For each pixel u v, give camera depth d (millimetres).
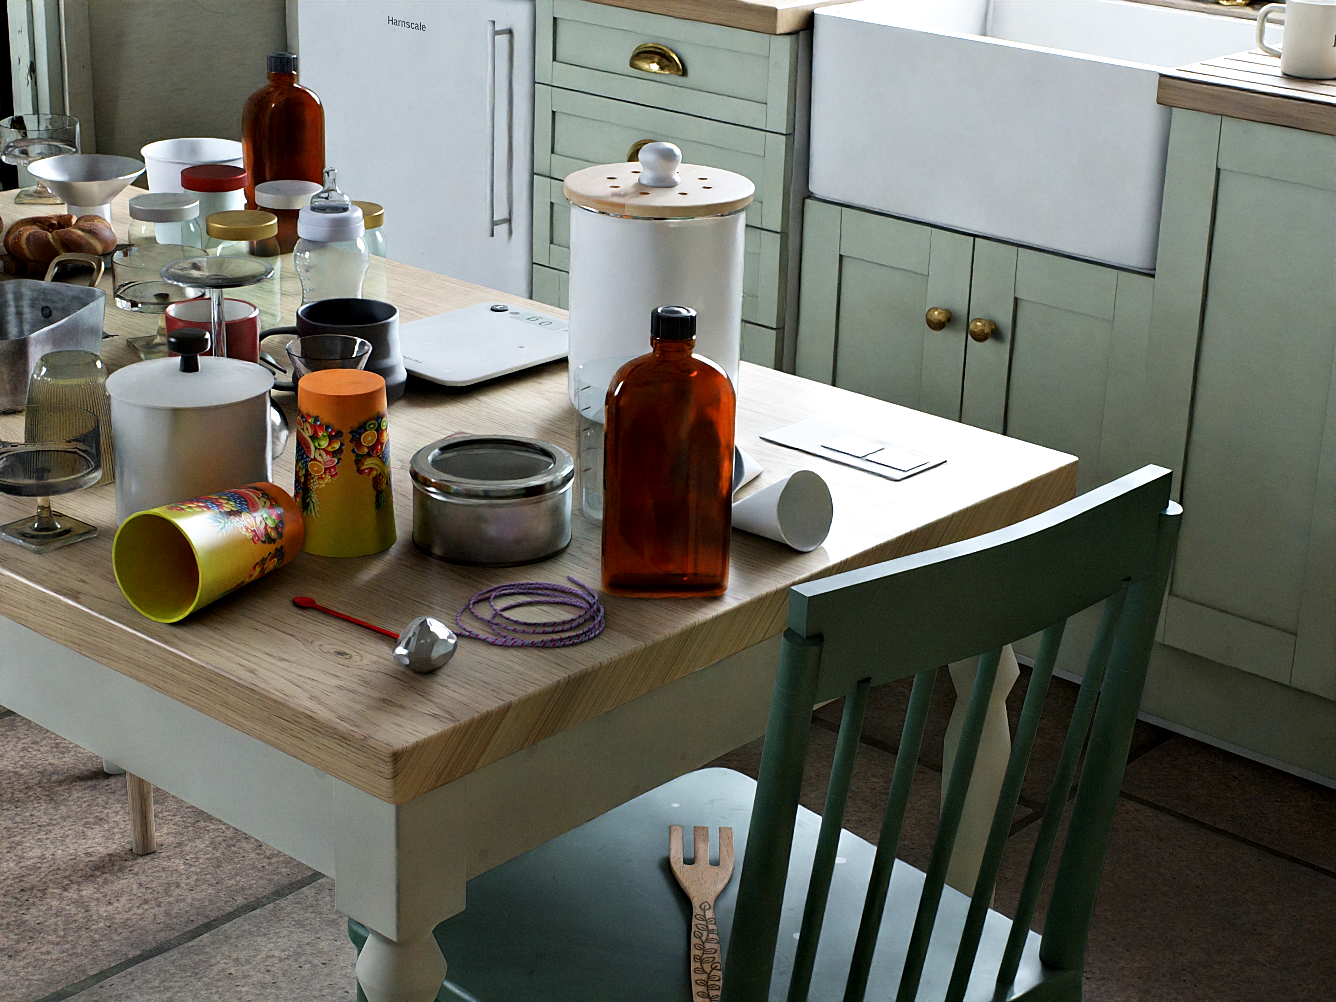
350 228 2313
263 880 2923
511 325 2369
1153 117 3115
